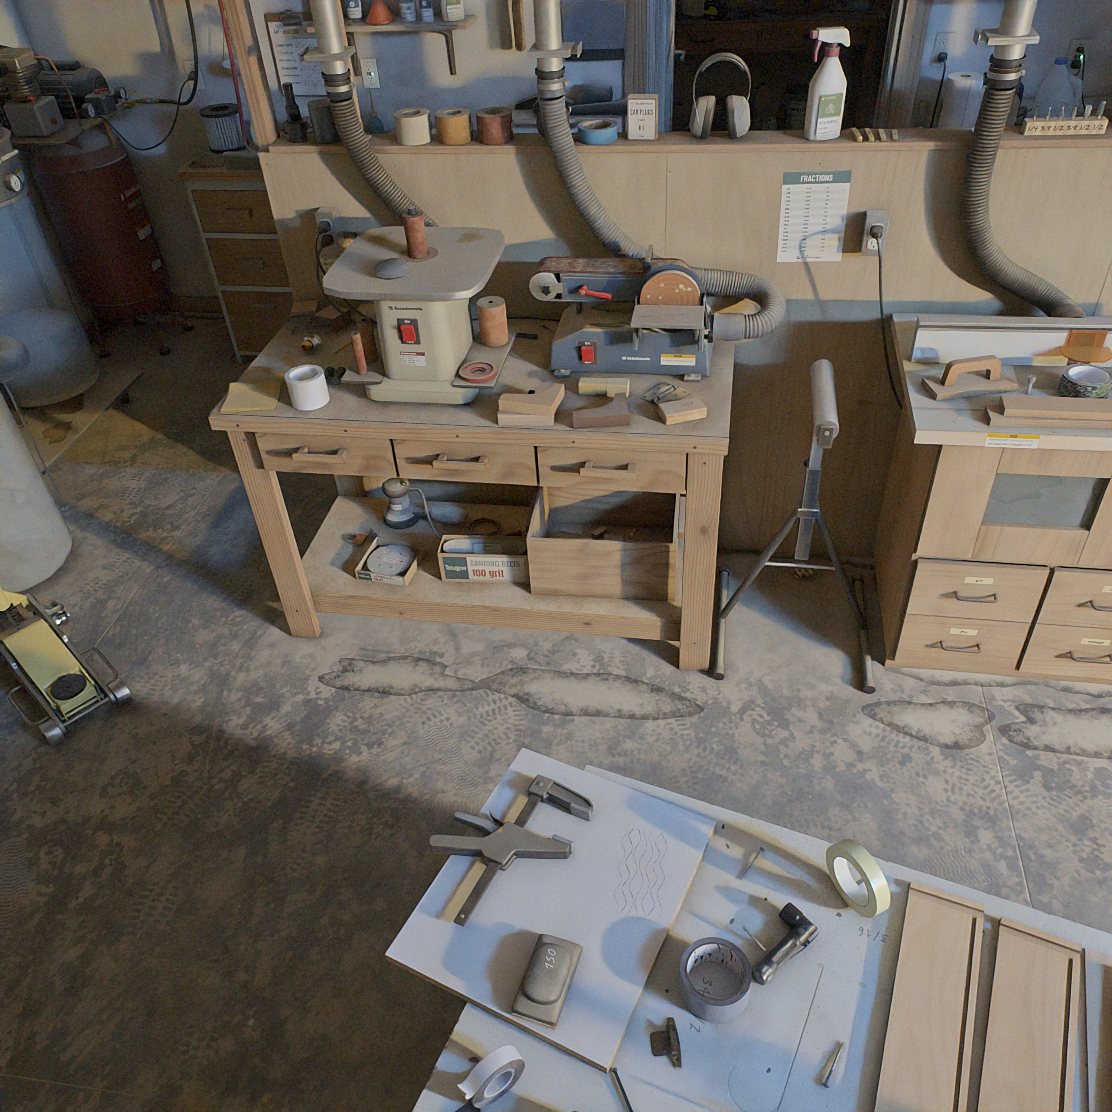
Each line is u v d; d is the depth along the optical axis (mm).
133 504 3776
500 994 1430
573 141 2525
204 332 4906
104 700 2918
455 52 4062
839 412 2946
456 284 2316
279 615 3232
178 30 4204
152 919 2400
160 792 2697
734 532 3305
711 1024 1399
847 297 2714
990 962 1447
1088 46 3672
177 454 4037
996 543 2468
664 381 2571
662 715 2803
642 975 1440
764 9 5797
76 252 4398
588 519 3206
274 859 2509
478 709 2861
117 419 4285
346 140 2592
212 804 2655
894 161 2470
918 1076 1321
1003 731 2692
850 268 2661
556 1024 1382
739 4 5923
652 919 1507
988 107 2287
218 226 4185
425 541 3218
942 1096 1301
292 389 2530
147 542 3583
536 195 2681
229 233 4197
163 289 4654
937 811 2507
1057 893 2318
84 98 4197
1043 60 3728
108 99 4128
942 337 2434
